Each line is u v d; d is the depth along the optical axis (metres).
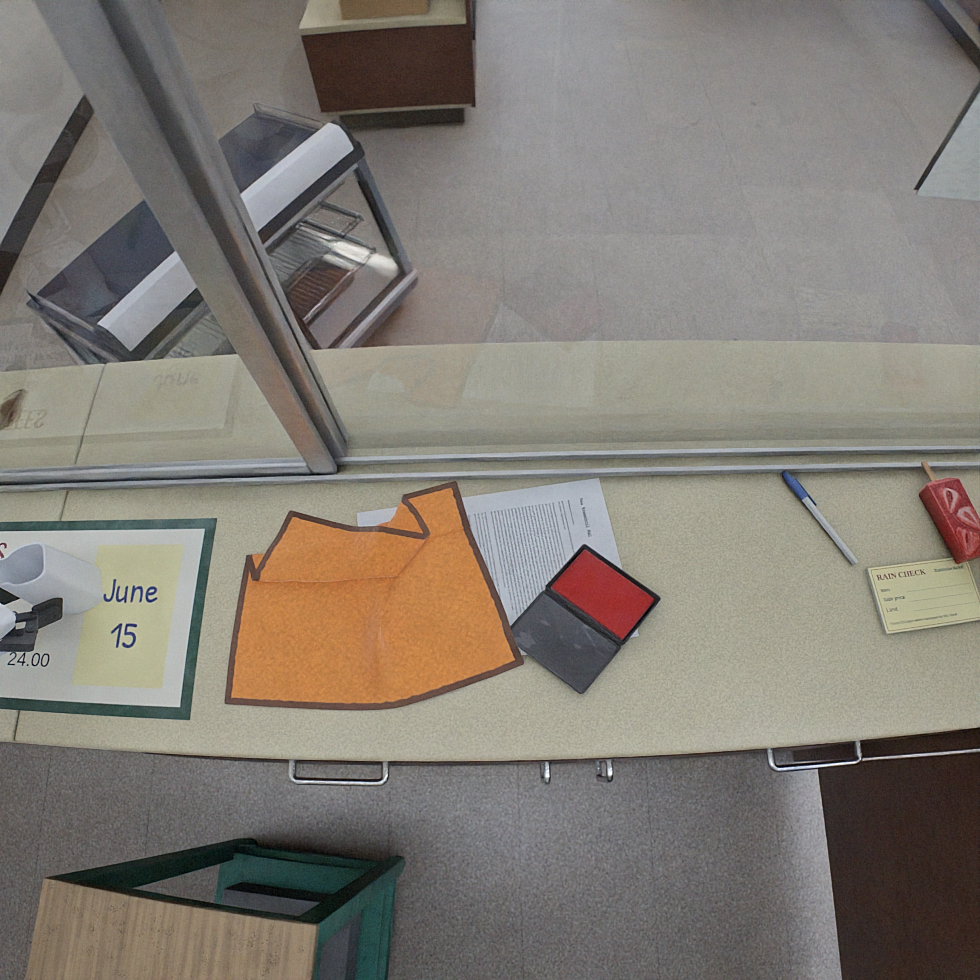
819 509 0.800
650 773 1.534
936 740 0.970
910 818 1.035
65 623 0.754
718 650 0.730
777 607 0.749
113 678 0.725
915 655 0.718
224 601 0.765
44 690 0.718
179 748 0.692
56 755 1.559
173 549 0.794
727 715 0.698
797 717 0.694
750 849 1.448
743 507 0.804
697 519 0.798
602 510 0.805
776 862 1.432
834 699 0.701
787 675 0.715
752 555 0.777
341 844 1.475
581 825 1.487
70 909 0.763
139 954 0.741
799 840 1.451
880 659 0.718
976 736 0.873
